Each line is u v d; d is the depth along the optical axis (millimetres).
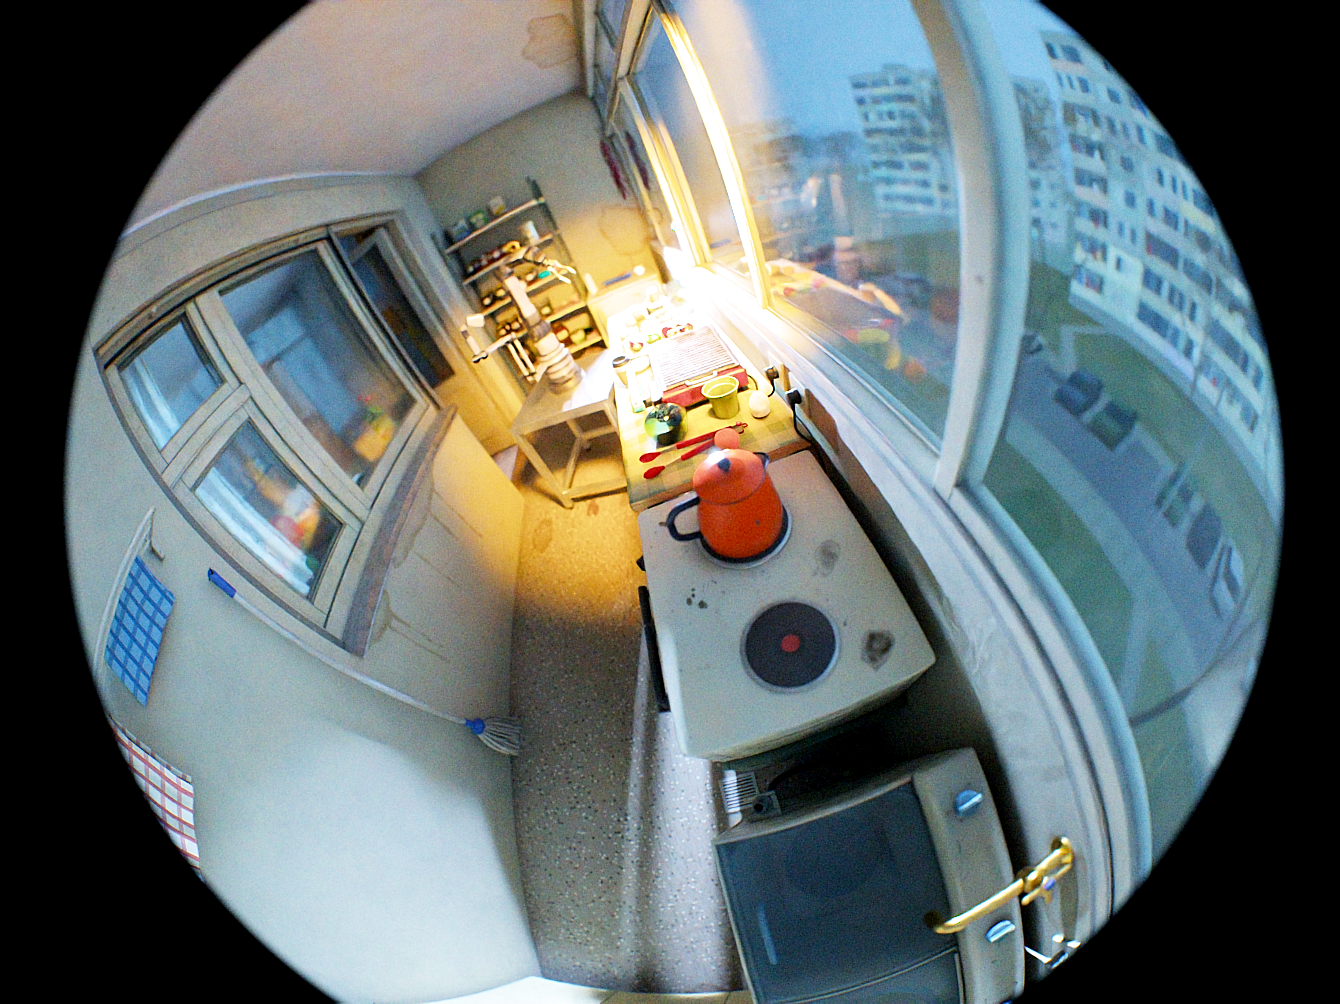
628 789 1111
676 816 999
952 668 447
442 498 1623
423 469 1494
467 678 1316
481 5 327
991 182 143
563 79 1372
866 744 977
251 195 415
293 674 578
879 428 545
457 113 1189
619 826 1010
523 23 566
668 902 754
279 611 614
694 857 871
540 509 2382
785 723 464
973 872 192
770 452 836
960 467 362
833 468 787
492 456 3141
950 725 466
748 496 588
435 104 938
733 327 1195
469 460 1969
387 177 1421
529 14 511
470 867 728
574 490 2163
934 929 129
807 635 537
